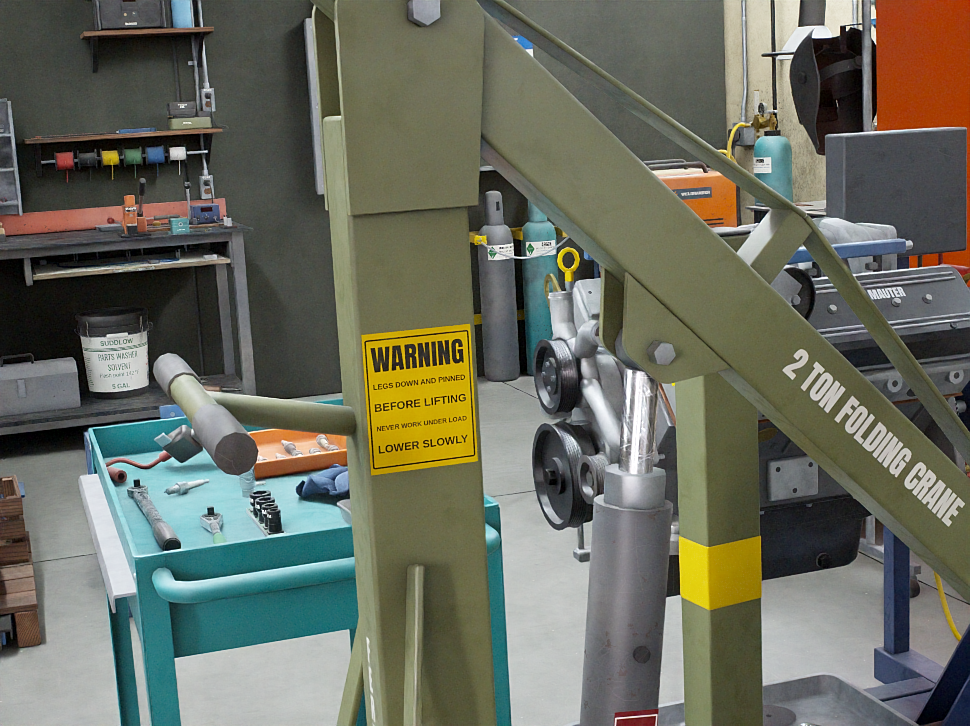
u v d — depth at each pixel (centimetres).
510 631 379.1
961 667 270.8
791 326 133.3
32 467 593.3
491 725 129.1
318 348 708.3
